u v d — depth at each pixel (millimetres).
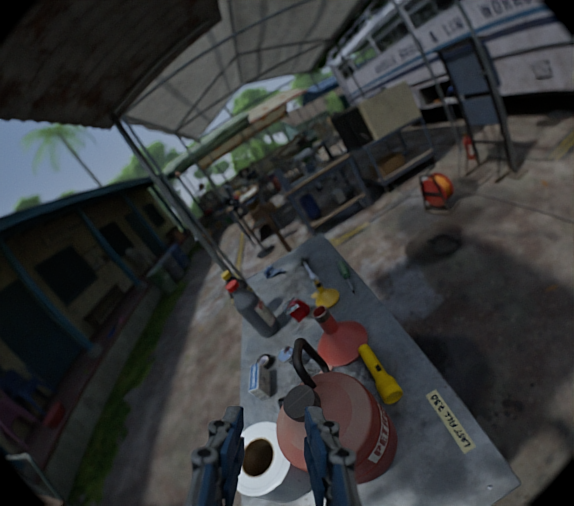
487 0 1579
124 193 5965
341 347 571
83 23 388
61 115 632
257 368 638
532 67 1729
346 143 3188
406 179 3031
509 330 907
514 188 1612
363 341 579
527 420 562
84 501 1081
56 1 249
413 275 1645
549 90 1731
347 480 81
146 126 2821
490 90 1481
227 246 5386
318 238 1267
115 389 2653
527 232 1233
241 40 3102
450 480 238
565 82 1411
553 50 1290
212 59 2883
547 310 821
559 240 1007
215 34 2345
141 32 613
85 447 1773
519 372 732
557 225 1081
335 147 8933
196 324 2983
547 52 1386
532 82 1874
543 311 835
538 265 1023
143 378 2523
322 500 98
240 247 4694
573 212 1032
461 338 1061
